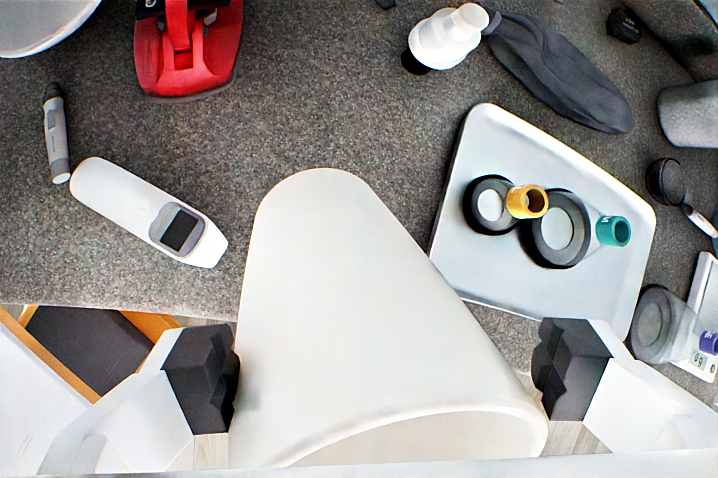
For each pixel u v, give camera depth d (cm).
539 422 8.7
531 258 40.6
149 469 6.7
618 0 27.9
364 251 9.0
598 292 46.7
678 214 48.0
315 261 8.8
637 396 7.3
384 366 6.9
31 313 65.5
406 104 28.1
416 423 14.1
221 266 28.3
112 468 5.1
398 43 24.6
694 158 44.8
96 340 71.2
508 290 41.1
